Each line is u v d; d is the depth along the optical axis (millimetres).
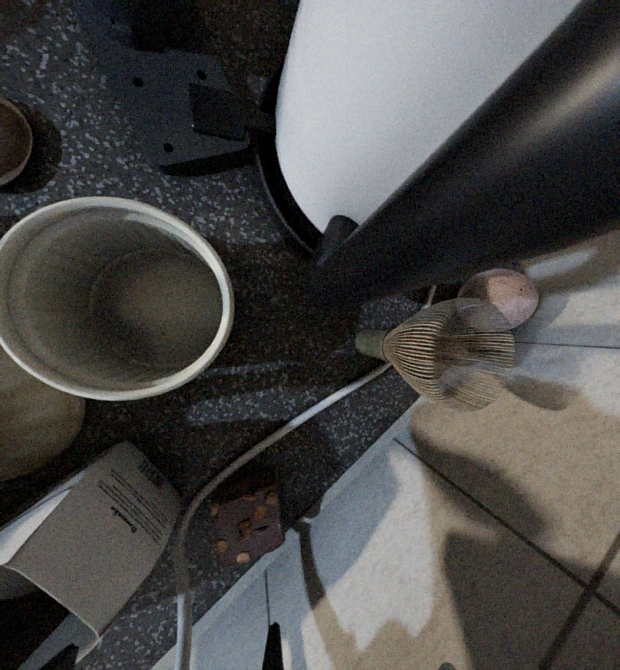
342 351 208
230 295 121
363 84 83
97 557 105
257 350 185
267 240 184
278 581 173
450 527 137
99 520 112
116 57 142
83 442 153
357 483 203
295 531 197
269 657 59
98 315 147
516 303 192
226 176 174
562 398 159
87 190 149
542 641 90
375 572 141
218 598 184
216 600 183
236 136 138
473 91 69
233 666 146
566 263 298
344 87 88
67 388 102
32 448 133
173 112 153
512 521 123
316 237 173
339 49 83
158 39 147
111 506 120
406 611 120
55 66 142
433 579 123
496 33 58
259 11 176
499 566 113
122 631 164
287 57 118
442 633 107
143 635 169
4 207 138
